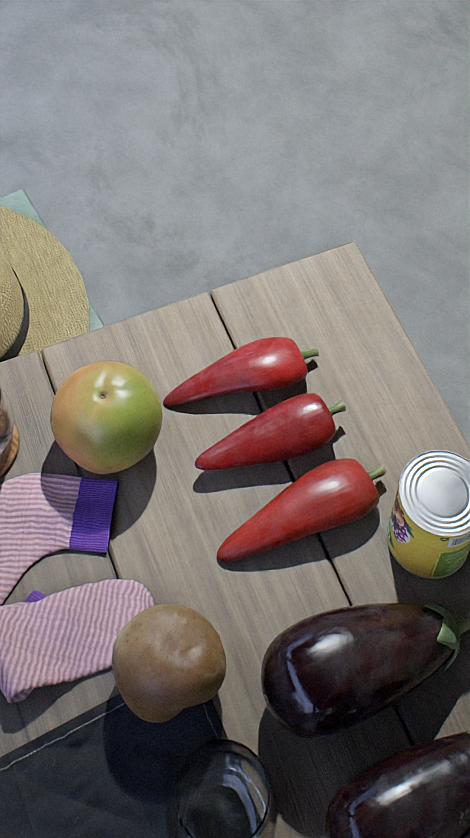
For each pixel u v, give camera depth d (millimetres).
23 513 1172
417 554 1120
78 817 1036
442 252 2269
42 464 1209
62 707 1083
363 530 1178
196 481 1202
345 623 1055
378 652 1042
